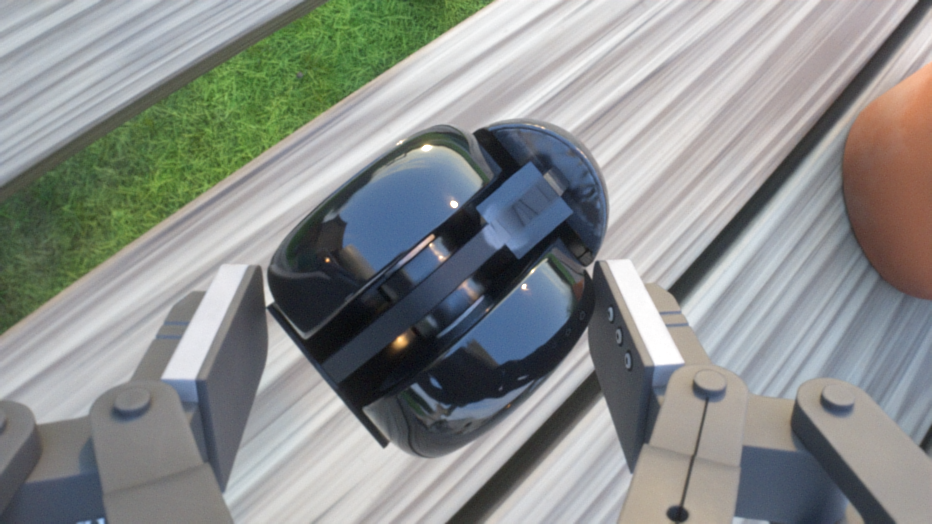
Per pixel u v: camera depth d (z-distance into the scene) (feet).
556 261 0.415
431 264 0.422
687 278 0.965
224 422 0.335
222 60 1.746
